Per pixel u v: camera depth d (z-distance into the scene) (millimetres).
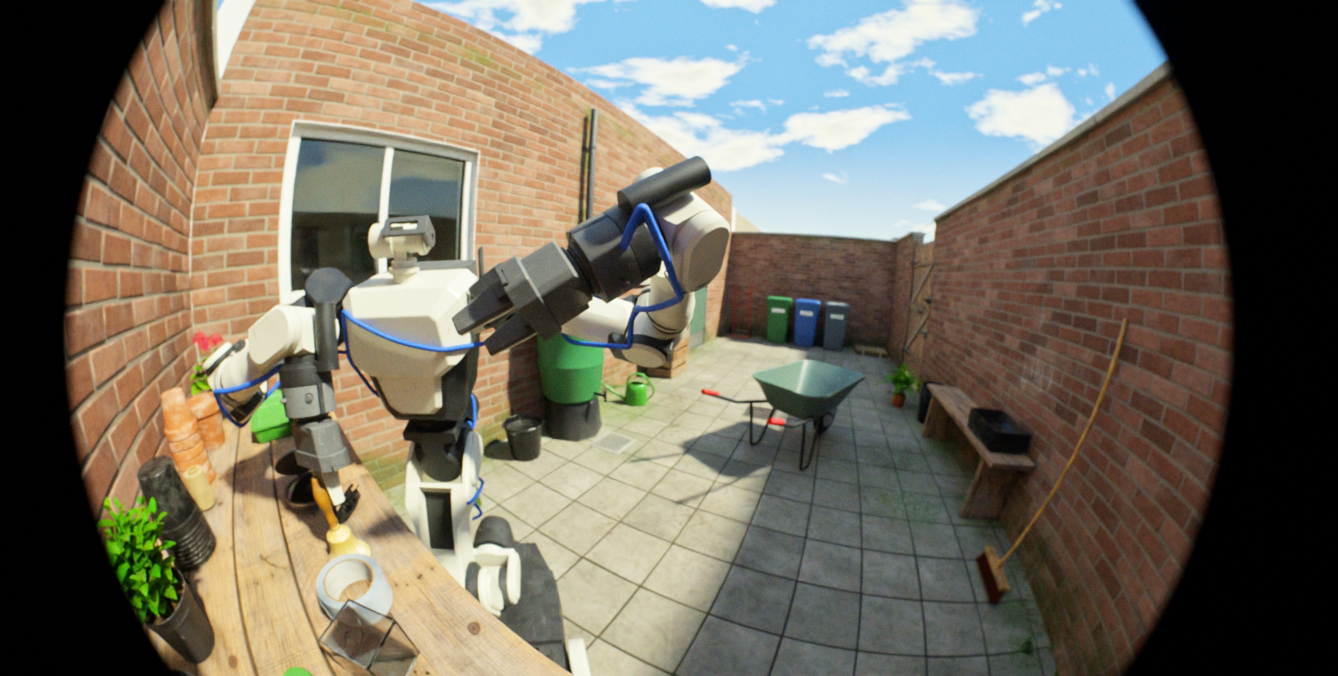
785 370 2522
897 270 5145
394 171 2690
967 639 548
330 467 299
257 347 251
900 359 4479
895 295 5238
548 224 2492
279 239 897
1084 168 539
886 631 759
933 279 3171
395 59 1141
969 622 618
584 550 1349
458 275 583
